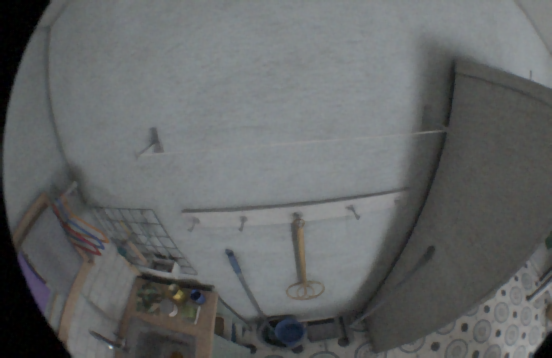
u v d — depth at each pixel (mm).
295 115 462
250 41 362
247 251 702
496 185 314
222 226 598
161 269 657
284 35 364
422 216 677
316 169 545
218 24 328
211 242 662
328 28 363
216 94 412
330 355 990
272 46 374
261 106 442
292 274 824
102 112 357
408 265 756
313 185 571
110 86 329
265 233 655
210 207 574
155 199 538
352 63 410
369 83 437
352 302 1178
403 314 716
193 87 393
